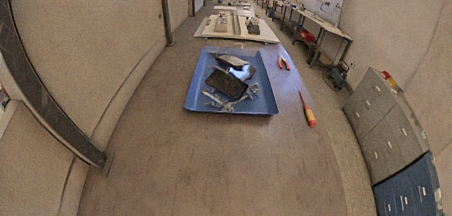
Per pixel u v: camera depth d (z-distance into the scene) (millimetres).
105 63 331
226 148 394
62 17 136
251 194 313
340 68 1884
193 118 455
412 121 559
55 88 169
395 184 587
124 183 304
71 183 223
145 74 605
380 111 974
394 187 587
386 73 1013
